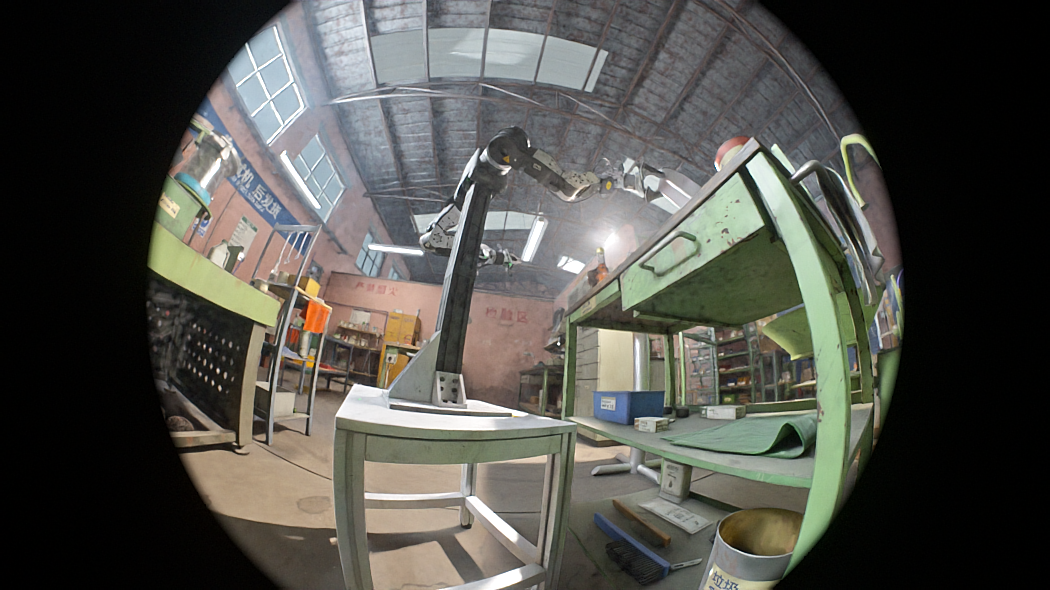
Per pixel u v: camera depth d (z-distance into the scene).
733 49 1.819
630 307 0.426
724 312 0.419
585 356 2.317
